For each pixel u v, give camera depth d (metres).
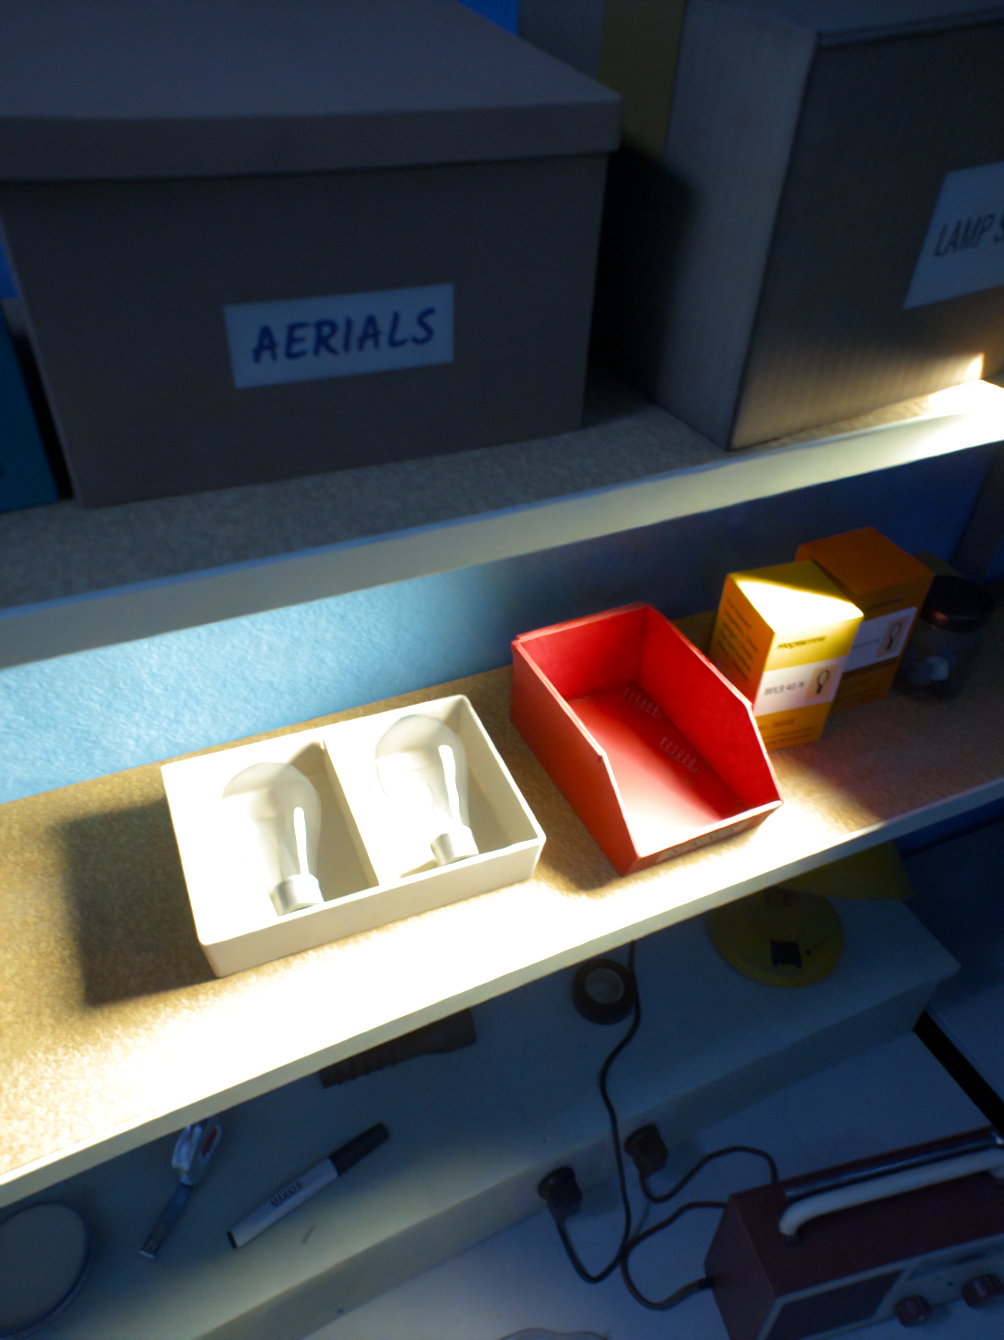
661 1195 1.009
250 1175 0.865
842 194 0.374
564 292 0.390
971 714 0.783
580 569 0.772
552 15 0.437
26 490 0.360
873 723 0.769
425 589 0.716
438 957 0.597
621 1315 0.933
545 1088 0.933
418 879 0.589
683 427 0.440
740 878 0.652
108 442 0.355
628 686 0.781
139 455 0.362
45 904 0.612
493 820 0.673
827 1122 1.073
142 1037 0.553
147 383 0.348
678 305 0.421
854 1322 0.921
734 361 0.403
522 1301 0.936
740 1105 1.063
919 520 0.923
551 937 0.611
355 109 0.322
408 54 0.378
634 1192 1.010
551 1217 0.988
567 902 0.631
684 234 0.406
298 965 0.589
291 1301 0.853
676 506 0.419
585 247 0.383
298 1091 0.919
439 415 0.400
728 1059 0.964
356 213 0.342
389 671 0.749
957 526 0.955
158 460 0.366
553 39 0.441
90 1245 0.809
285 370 0.364
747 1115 1.073
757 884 0.665
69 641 0.335
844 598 0.688
